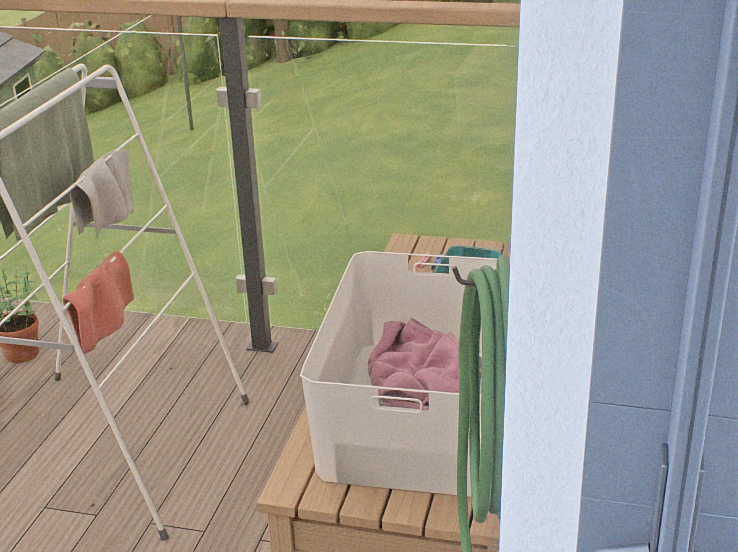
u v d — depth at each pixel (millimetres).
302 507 1905
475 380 1605
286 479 1977
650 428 939
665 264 861
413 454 1885
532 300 958
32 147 2384
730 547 562
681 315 879
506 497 1074
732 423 597
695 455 794
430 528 1847
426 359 2225
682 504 867
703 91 787
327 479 1960
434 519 1865
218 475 2730
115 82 2621
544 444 1031
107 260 2475
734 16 693
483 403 1381
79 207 2468
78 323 2382
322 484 1960
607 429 951
